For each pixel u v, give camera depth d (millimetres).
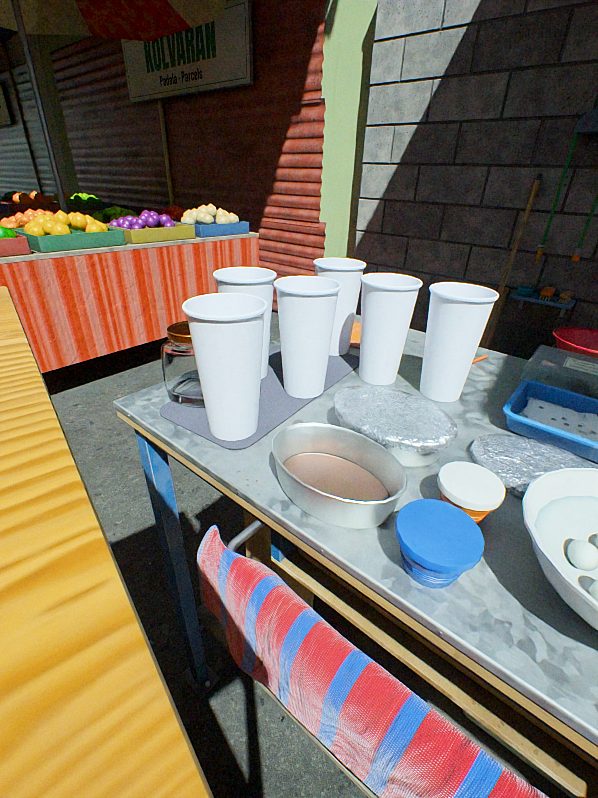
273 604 327
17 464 141
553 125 1779
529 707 251
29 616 93
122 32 2826
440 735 249
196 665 869
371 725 268
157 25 2718
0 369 207
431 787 245
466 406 558
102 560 107
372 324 557
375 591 309
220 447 451
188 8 2480
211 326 376
